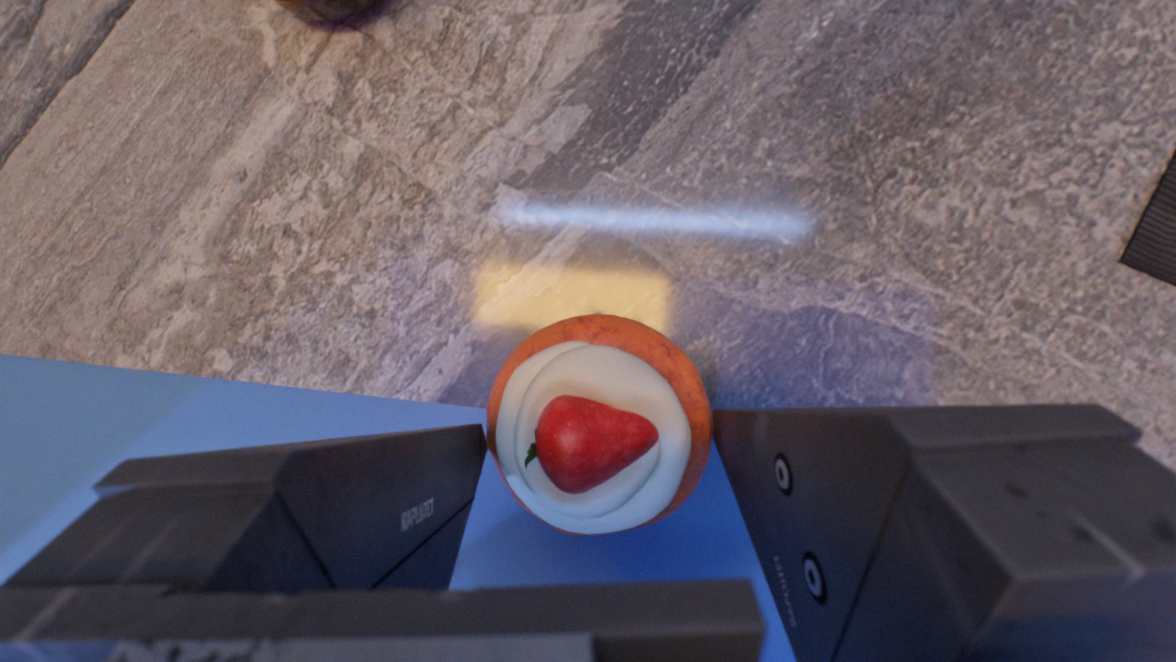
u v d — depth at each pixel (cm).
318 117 20.8
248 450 6.4
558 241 19.3
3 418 23.8
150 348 22.2
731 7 18.2
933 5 17.2
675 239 18.6
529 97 19.4
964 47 17.0
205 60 21.7
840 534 6.6
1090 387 16.5
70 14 22.8
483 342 19.7
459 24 19.8
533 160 19.4
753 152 18.1
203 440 22.1
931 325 17.2
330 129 20.7
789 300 17.9
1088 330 16.5
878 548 5.7
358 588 7.0
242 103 21.4
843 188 17.6
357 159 20.6
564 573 19.5
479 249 19.8
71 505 23.2
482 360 19.7
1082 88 16.4
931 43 17.2
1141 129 16.2
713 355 18.4
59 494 23.3
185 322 21.9
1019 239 16.8
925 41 17.2
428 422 20.4
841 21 17.6
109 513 5.4
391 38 20.3
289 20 21.0
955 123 17.1
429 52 20.0
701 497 18.7
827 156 17.7
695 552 18.8
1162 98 16.1
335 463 6.7
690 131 18.5
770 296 18.0
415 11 20.1
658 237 18.7
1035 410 5.1
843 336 17.7
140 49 22.2
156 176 22.1
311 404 21.2
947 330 17.1
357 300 20.6
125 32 22.3
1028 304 16.7
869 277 17.5
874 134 17.5
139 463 5.9
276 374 21.2
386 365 20.4
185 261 21.9
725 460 13.0
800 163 17.9
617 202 18.9
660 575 19.0
